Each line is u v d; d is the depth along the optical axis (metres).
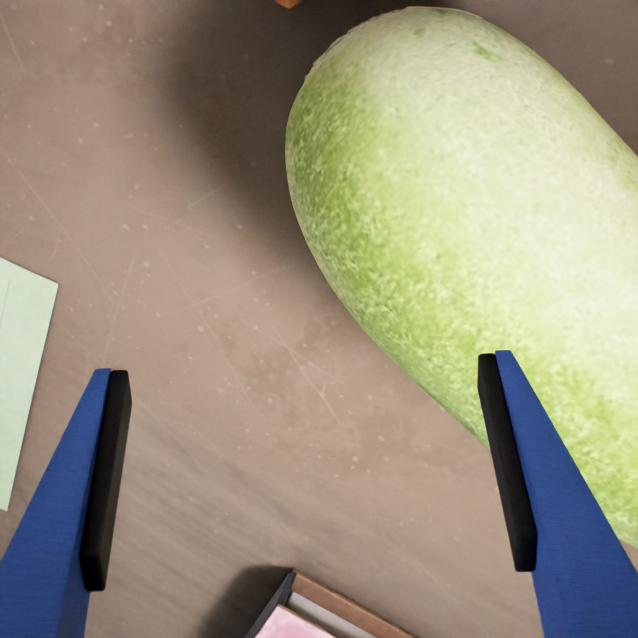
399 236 0.279
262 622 0.443
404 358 0.297
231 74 0.352
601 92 0.325
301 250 0.377
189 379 0.415
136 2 0.349
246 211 0.375
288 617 0.435
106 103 0.368
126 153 0.376
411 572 0.433
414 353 0.292
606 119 0.329
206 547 0.455
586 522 0.131
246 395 0.412
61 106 0.373
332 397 0.403
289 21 0.339
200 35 0.349
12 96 0.376
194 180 0.374
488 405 0.152
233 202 0.374
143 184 0.380
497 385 0.154
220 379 0.412
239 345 0.402
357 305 0.297
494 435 0.148
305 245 0.375
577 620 0.119
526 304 0.275
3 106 0.379
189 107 0.362
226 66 0.351
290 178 0.305
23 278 0.412
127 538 0.464
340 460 0.416
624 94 0.324
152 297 0.402
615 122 0.329
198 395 0.418
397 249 0.280
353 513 0.426
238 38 0.346
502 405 0.151
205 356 0.408
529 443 0.143
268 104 0.354
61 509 0.136
